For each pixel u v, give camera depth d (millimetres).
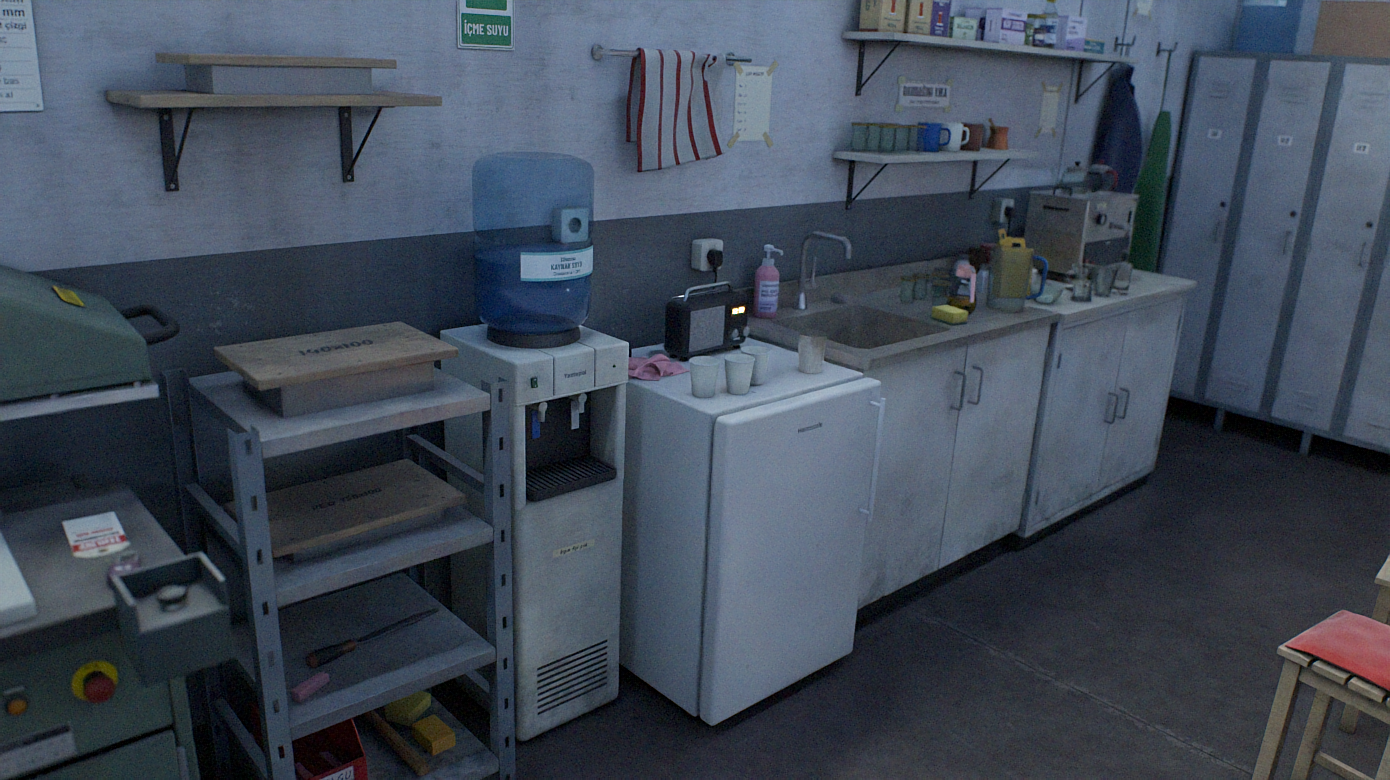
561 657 2449
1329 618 2282
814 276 3183
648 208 2737
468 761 2178
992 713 2660
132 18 1800
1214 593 3342
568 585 2403
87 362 1556
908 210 3526
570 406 2407
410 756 2146
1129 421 3930
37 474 1887
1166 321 3930
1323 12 4356
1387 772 2007
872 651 2928
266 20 1958
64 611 1308
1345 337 4438
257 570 1703
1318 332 4519
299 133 2060
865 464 2641
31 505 1603
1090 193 3982
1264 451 4700
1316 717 2348
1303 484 4317
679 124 2624
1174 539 3735
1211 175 4751
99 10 1761
